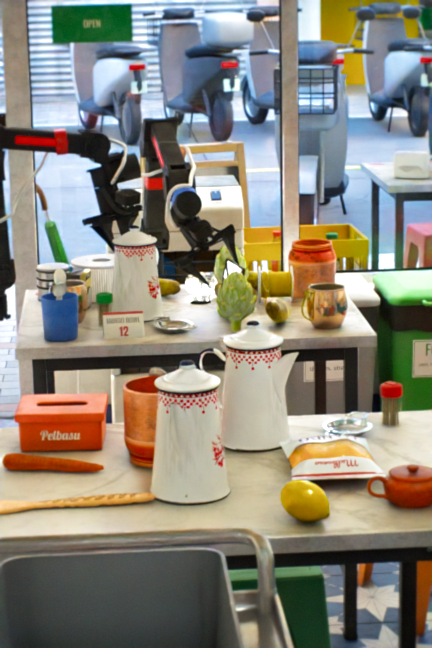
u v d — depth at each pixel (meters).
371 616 3.810
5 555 2.291
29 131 3.600
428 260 6.239
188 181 3.741
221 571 1.820
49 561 1.843
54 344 3.457
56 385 5.234
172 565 1.855
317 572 2.927
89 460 2.674
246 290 3.502
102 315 3.599
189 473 2.445
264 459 2.661
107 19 5.026
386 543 2.328
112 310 3.605
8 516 2.420
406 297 4.805
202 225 3.670
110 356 3.490
